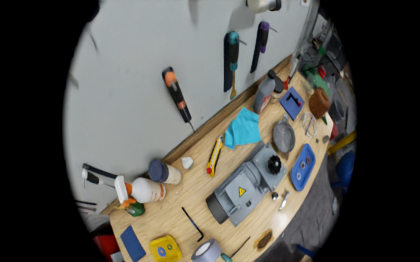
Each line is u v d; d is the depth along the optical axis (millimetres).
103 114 157
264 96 465
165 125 324
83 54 69
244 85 478
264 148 410
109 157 228
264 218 402
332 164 1066
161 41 165
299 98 584
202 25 190
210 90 355
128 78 163
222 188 388
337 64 412
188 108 345
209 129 558
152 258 353
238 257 347
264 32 271
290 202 402
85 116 120
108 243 403
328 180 1001
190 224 431
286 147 493
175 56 205
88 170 177
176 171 465
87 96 109
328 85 701
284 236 917
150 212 456
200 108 386
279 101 596
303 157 464
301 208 1000
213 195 384
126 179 350
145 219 441
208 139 569
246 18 230
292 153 488
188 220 438
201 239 397
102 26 74
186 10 150
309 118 539
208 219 435
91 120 137
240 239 383
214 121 534
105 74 122
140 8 102
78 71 73
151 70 189
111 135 200
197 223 431
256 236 376
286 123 516
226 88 404
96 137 165
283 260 763
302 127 527
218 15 191
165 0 117
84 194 191
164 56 189
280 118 565
